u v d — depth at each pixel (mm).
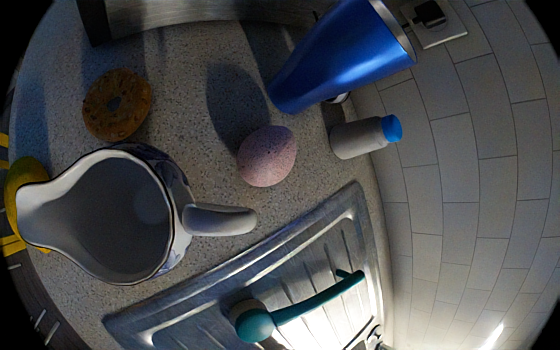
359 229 312
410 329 375
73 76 78
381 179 344
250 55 216
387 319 406
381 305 366
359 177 320
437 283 278
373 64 112
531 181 86
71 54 65
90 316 72
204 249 174
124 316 102
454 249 234
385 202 354
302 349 235
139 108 123
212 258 178
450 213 233
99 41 81
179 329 142
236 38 205
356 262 313
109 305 96
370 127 221
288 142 174
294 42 262
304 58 145
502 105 106
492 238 160
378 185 365
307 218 245
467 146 179
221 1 140
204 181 181
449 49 139
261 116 222
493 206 156
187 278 159
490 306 143
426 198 270
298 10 206
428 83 195
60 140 79
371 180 342
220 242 185
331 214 272
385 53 97
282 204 230
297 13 213
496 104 114
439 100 192
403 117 256
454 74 153
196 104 178
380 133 216
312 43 129
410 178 287
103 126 102
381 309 369
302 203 247
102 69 105
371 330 350
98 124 99
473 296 190
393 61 102
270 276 217
